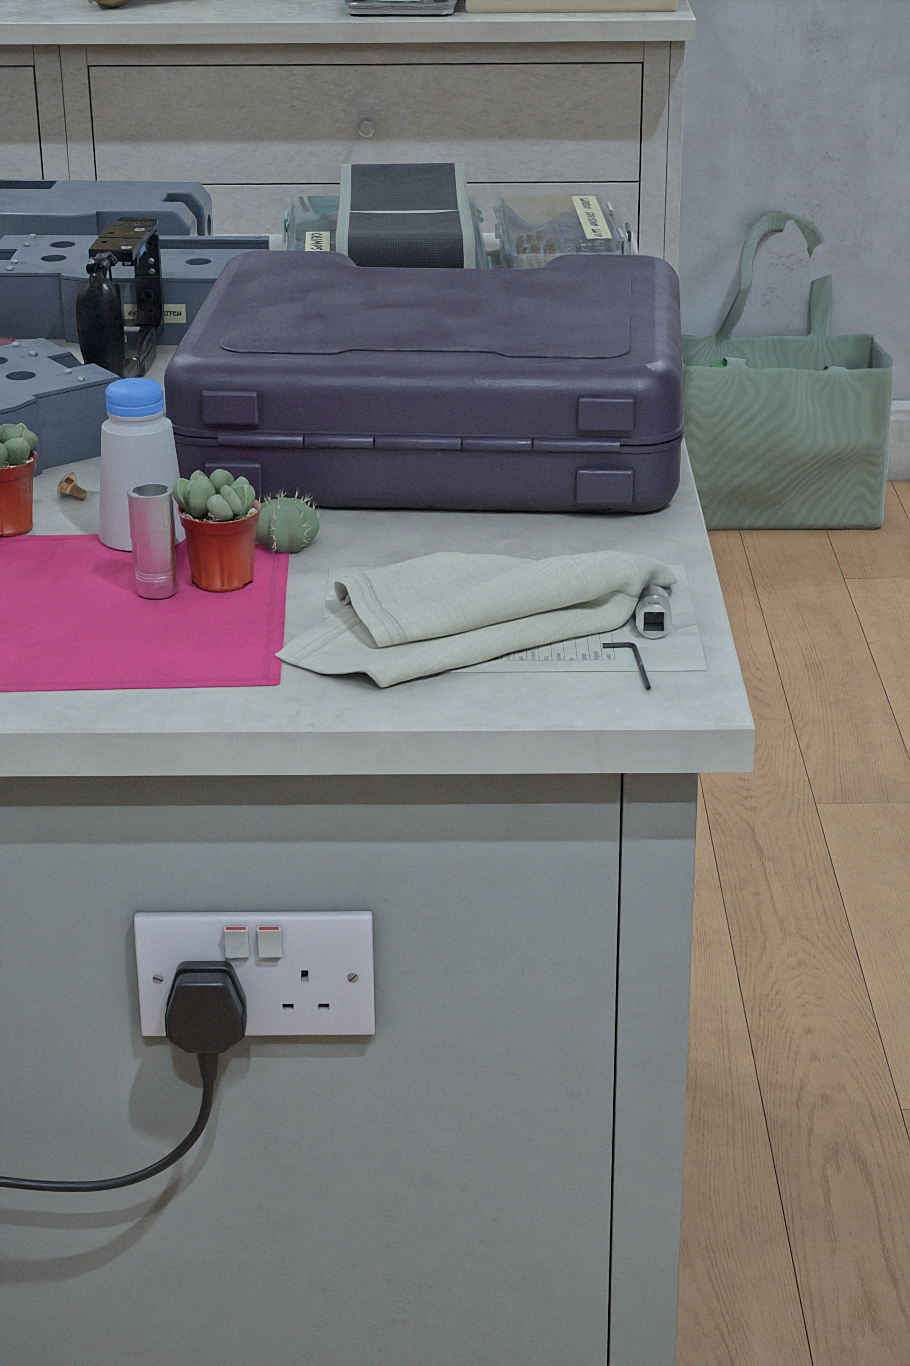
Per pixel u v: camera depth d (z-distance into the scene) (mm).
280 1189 1594
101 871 1493
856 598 3919
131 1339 1647
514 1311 1636
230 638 1535
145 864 1491
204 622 1558
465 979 1525
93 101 3561
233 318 1786
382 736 1423
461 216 2163
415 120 3571
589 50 3528
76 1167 1587
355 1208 1600
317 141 3585
